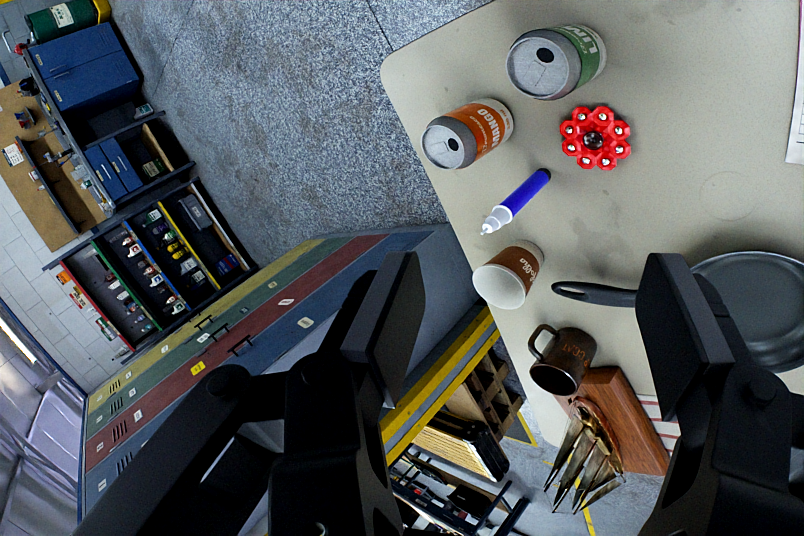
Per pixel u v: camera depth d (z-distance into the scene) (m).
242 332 1.525
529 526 4.327
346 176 1.959
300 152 2.079
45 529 2.349
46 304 2.808
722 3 0.218
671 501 0.050
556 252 0.521
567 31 0.263
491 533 4.994
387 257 0.094
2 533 1.776
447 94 0.465
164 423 0.059
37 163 2.657
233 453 0.073
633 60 0.302
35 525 2.268
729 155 0.296
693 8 0.236
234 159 2.683
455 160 0.392
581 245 0.486
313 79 1.627
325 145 1.898
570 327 0.591
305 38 1.480
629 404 0.569
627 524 2.556
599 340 0.570
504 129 0.411
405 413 1.384
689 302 0.064
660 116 0.321
